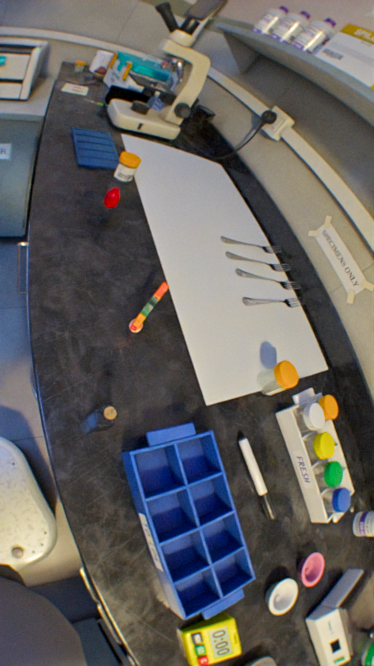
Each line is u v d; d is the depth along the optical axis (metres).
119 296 0.372
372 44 0.207
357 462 0.505
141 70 0.605
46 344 0.291
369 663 0.238
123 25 0.642
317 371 0.546
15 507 0.606
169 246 0.467
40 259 0.328
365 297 0.511
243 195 0.742
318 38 0.309
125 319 0.362
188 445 0.328
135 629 0.191
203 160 0.734
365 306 0.513
